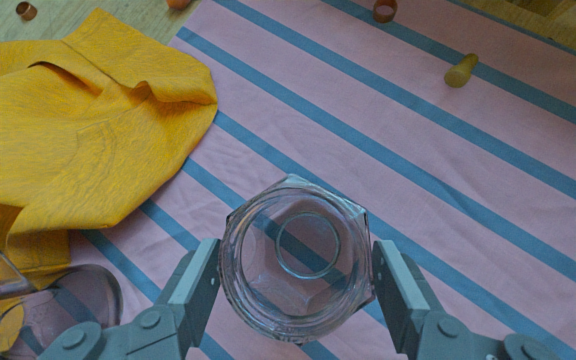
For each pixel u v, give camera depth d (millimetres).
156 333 71
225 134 227
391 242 108
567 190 180
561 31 202
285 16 239
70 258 222
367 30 224
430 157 198
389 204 196
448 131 199
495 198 186
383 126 207
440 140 199
